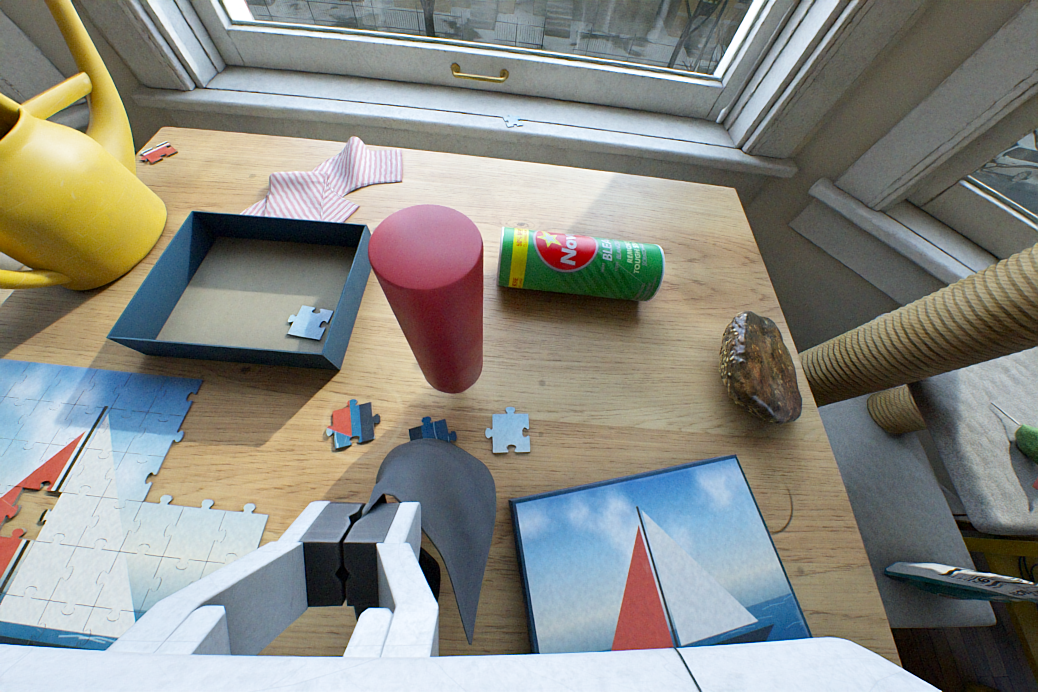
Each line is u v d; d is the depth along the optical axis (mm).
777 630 224
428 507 113
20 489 253
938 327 344
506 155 759
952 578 460
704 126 745
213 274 361
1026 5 405
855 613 261
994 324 305
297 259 379
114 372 303
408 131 721
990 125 485
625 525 249
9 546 235
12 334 313
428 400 317
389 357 335
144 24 558
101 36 591
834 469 316
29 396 286
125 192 339
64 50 572
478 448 301
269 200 412
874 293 747
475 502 176
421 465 130
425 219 151
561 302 382
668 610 226
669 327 378
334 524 79
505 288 385
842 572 274
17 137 262
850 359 436
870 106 590
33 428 274
